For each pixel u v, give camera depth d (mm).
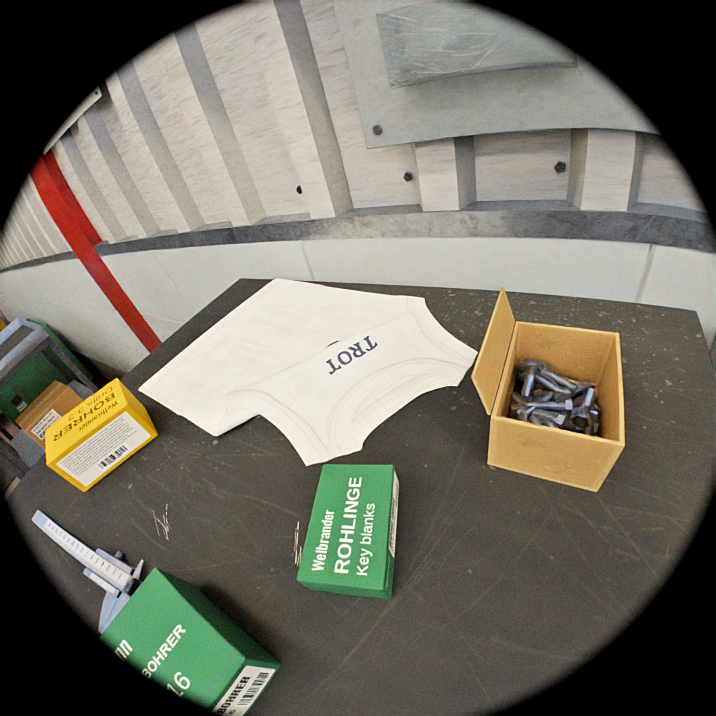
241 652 168
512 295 432
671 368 289
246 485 311
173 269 816
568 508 229
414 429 314
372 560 210
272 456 330
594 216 337
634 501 217
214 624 185
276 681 188
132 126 544
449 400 330
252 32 351
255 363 450
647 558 187
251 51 399
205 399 418
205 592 243
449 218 419
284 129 436
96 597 250
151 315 1087
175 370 485
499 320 261
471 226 413
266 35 349
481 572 214
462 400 326
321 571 211
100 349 1804
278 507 287
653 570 179
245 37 386
